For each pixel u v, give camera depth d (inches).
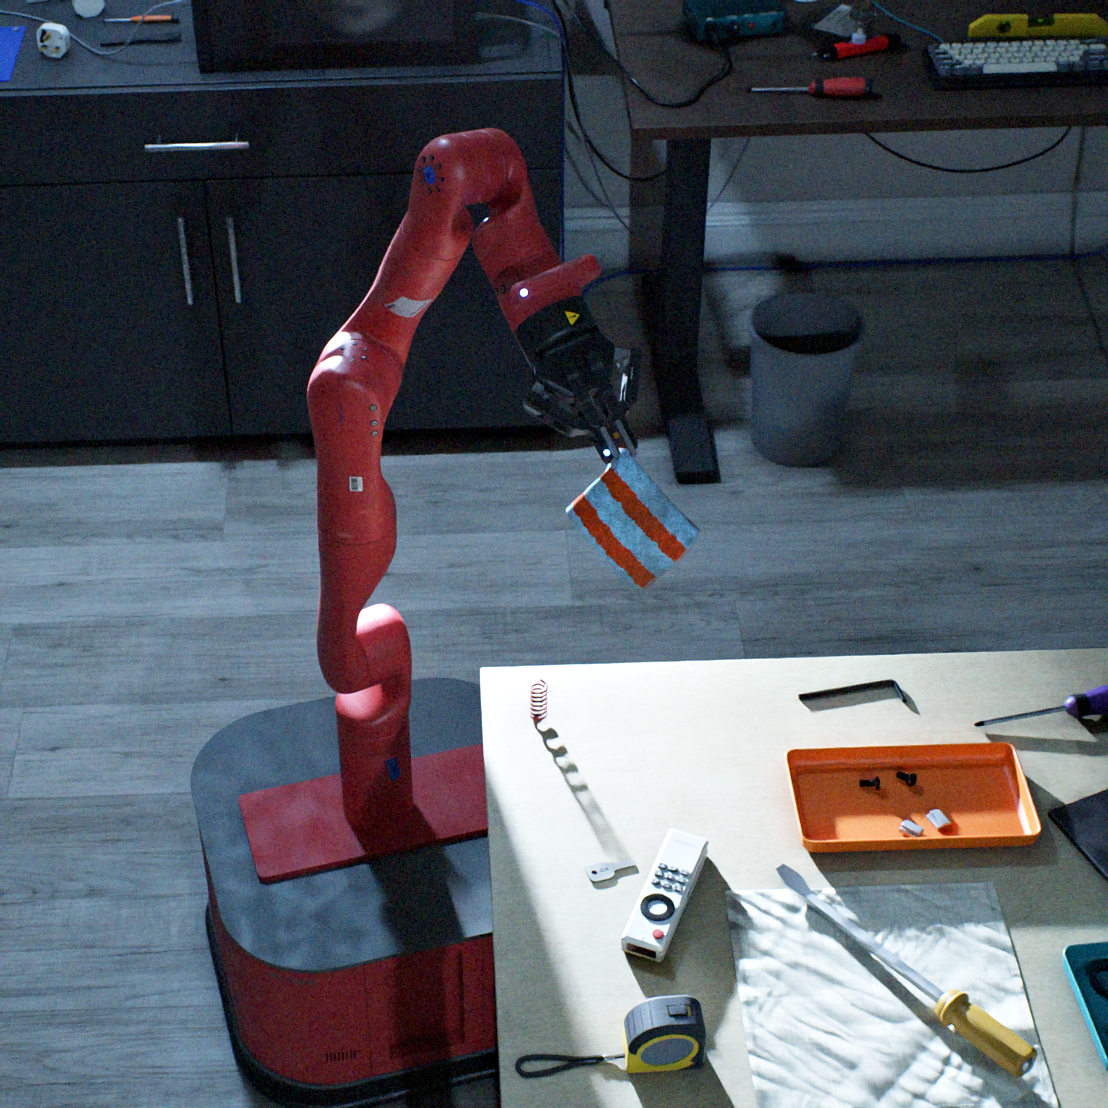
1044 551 138.47
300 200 134.83
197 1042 109.08
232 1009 107.64
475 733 109.88
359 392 84.50
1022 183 163.84
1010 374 154.50
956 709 85.89
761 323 145.16
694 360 152.44
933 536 139.99
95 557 140.57
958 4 137.77
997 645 131.40
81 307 139.81
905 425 149.87
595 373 75.71
